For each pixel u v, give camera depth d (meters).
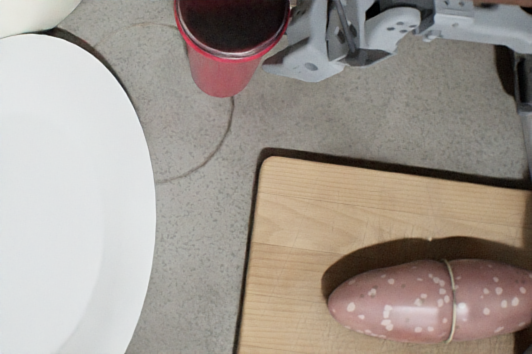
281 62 0.788
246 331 0.906
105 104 0.959
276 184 0.939
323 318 0.908
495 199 0.934
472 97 0.980
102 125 0.958
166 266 0.942
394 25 0.695
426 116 0.976
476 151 0.967
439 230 0.927
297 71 0.778
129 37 0.996
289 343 0.903
